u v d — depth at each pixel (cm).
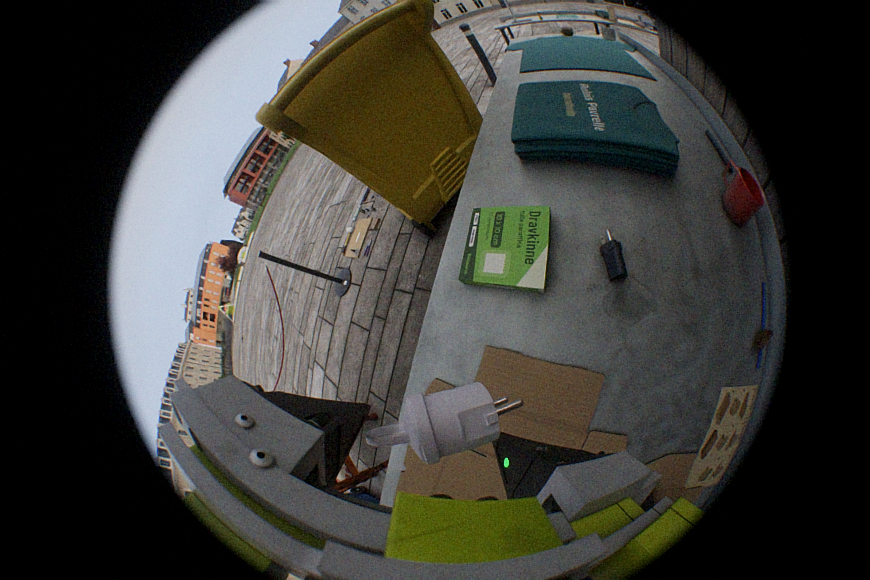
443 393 9.7
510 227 30.2
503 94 43.4
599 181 26.2
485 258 31.1
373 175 85.4
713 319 12.0
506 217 31.0
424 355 35.1
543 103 29.1
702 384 10.8
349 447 6.7
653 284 19.5
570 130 24.4
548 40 42.5
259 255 113.8
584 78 30.4
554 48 38.9
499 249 30.3
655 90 17.3
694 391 11.5
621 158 22.1
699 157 13.2
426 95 69.8
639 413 16.1
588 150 24.3
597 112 22.3
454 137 96.5
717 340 10.7
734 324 8.6
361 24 23.5
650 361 17.5
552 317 26.5
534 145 29.4
